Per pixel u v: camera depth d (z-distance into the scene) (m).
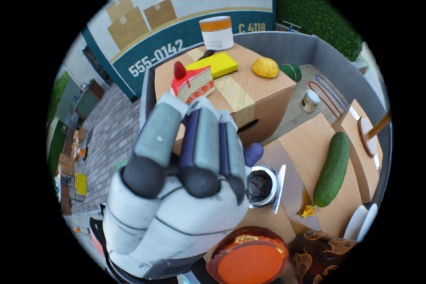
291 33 0.424
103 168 1.100
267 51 0.532
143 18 0.597
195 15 0.861
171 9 0.665
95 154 1.266
